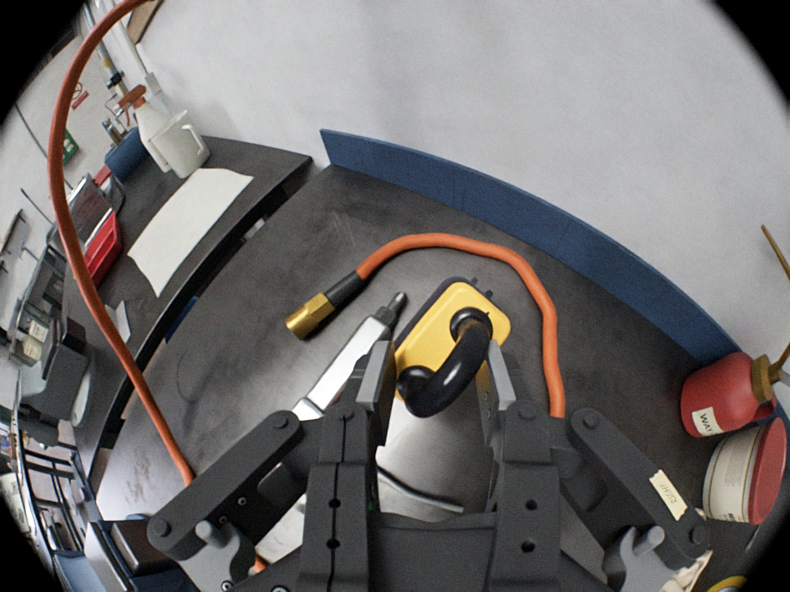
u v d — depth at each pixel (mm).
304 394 230
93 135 969
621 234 187
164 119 402
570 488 60
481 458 194
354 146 308
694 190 104
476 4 102
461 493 183
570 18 77
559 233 232
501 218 269
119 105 267
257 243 315
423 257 277
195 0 134
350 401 79
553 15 82
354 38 172
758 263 78
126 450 209
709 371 144
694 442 151
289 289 279
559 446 61
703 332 163
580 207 200
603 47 81
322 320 259
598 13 62
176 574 117
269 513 59
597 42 81
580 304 238
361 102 245
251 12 162
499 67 142
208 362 253
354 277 253
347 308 262
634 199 154
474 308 112
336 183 344
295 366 242
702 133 71
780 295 62
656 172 123
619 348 213
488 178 237
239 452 60
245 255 309
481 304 115
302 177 464
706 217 108
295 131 352
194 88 366
